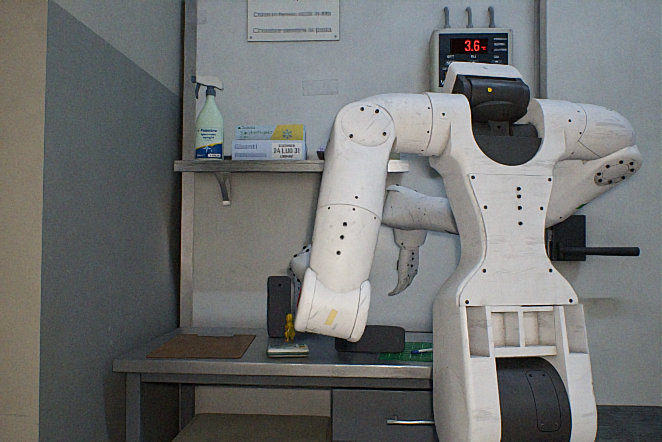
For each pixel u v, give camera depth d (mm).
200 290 1840
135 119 1522
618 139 936
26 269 1081
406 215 1354
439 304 900
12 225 1085
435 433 1302
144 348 1452
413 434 1305
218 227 1842
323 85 1834
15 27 1096
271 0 1848
